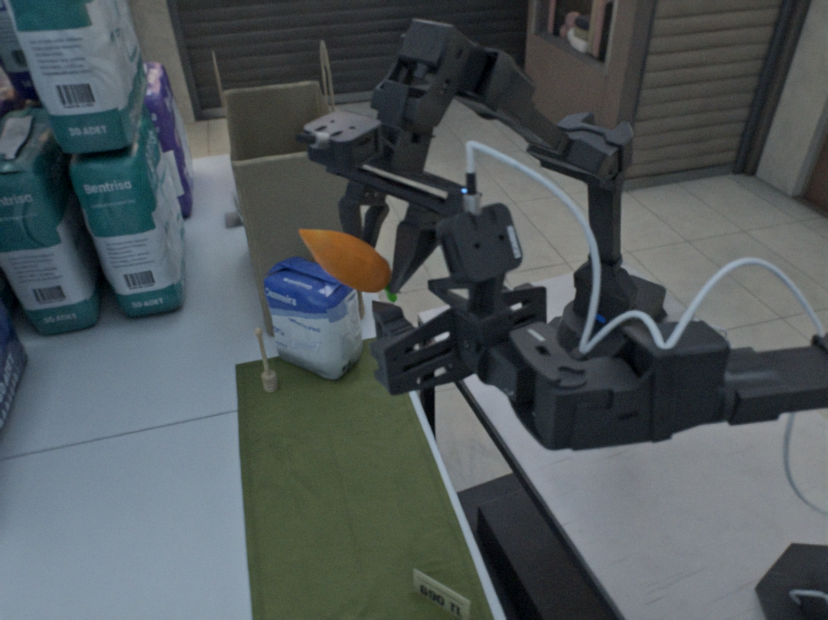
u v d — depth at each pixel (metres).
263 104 1.096
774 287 2.574
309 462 0.806
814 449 0.908
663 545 0.792
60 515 0.753
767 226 2.965
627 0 2.723
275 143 1.141
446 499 0.756
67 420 0.877
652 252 2.810
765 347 2.280
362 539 0.715
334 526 0.729
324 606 0.654
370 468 0.796
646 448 0.917
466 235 0.413
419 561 0.692
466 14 4.373
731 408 0.399
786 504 0.836
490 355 0.448
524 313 0.506
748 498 0.844
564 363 0.404
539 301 0.511
